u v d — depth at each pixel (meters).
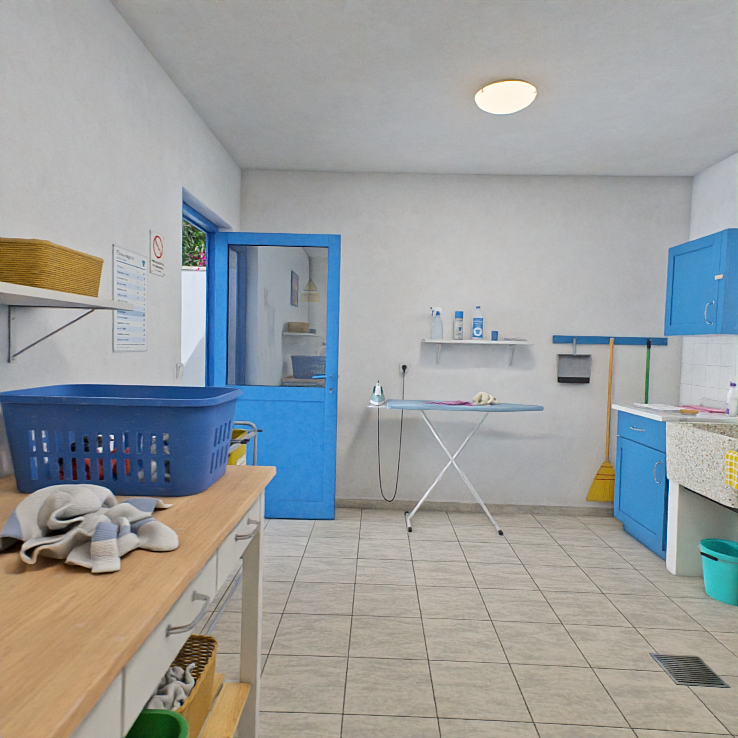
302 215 4.062
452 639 2.345
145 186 2.431
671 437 3.054
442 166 3.866
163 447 1.361
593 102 2.838
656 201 4.012
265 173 4.053
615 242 4.030
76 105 1.886
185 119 2.907
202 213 3.477
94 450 1.366
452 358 4.090
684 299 3.565
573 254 4.039
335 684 2.021
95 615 0.793
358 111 2.995
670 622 2.562
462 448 3.828
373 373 4.105
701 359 3.814
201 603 1.124
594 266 4.040
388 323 4.086
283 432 3.833
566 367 4.049
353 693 1.973
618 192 4.013
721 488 2.629
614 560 3.277
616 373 4.073
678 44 2.309
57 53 1.778
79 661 0.682
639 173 3.952
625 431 3.682
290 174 4.050
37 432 1.361
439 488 4.136
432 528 3.737
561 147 3.466
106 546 0.954
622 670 2.169
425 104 2.890
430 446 4.123
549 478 4.117
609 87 2.678
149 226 2.479
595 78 2.592
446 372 4.095
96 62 2.013
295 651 2.225
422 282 4.068
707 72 2.535
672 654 2.290
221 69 2.585
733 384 3.254
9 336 1.564
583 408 4.089
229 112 3.059
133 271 2.317
